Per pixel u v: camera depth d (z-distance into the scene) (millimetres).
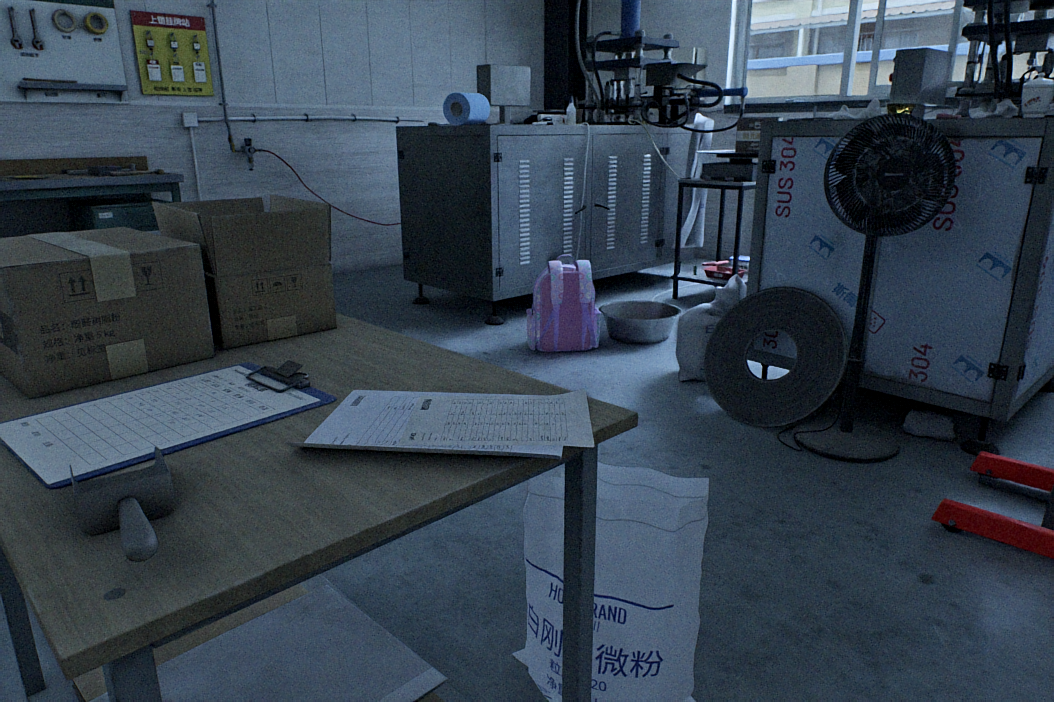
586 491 877
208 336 1062
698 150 4854
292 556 571
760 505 2146
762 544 1945
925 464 2402
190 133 4724
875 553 1901
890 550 1914
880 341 2597
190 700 1156
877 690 1437
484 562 1871
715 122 5894
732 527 2029
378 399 903
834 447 2462
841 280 2653
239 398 900
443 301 4734
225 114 4822
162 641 542
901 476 2320
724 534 1994
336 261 5675
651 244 4987
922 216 2206
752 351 2980
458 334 3966
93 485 686
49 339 913
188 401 890
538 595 1341
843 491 2226
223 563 562
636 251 4885
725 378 2851
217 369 1013
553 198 4229
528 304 4640
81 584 537
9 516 633
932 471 2353
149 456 742
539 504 1342
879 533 1994
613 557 1261
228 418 837
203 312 1049
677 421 2767
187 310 1032
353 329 1224
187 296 1028
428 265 4438
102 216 3952
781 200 2756
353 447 731
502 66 4398
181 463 733
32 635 1219
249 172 5060
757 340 2951
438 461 734
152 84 4510
